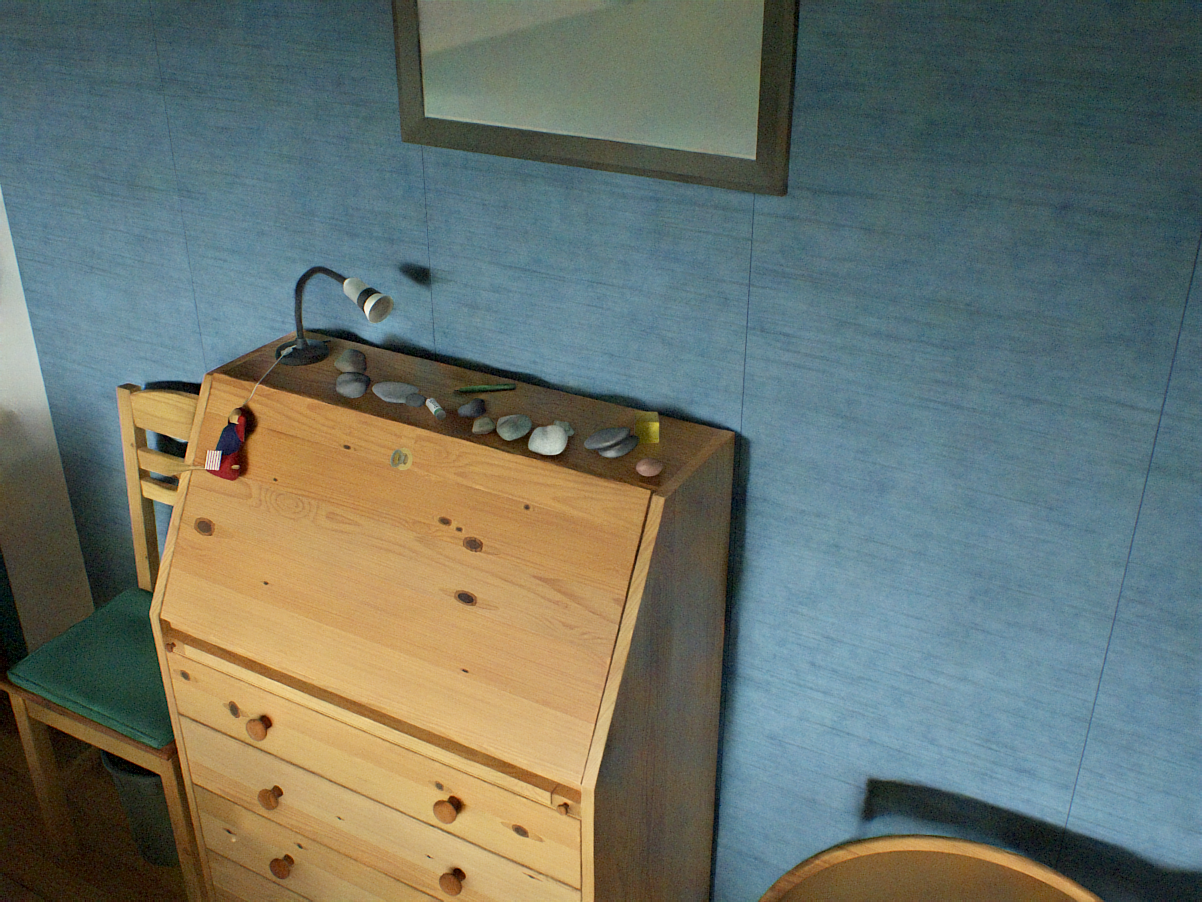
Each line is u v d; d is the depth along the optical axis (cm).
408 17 173.7
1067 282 145.1
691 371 176.2
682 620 173.1
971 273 150.4
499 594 167.3
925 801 186.4
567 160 170.1
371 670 175.6
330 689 181.9
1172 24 128.9
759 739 197.9
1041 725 171.1
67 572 276.7
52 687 218.8
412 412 180.5
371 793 184.0
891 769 187.2
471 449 170.6
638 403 183.0
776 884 165.2
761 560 183.5
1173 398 144.4
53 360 251.5
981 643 170.6
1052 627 164.2
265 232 206.9
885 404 163.2
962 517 164.3
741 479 179.4
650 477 162.9
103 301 235.7
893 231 153.1
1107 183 138.5
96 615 237.5
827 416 168.2
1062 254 144.1
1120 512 153.2
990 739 176.2
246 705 191.1
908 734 183.0
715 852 213.4
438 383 189.5
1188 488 147.8
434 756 172.9
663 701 173.9
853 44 146.3
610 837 168.2
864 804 192.6
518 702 165.0
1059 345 148.6
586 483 162.6
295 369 194.4
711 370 174.4
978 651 171.3
